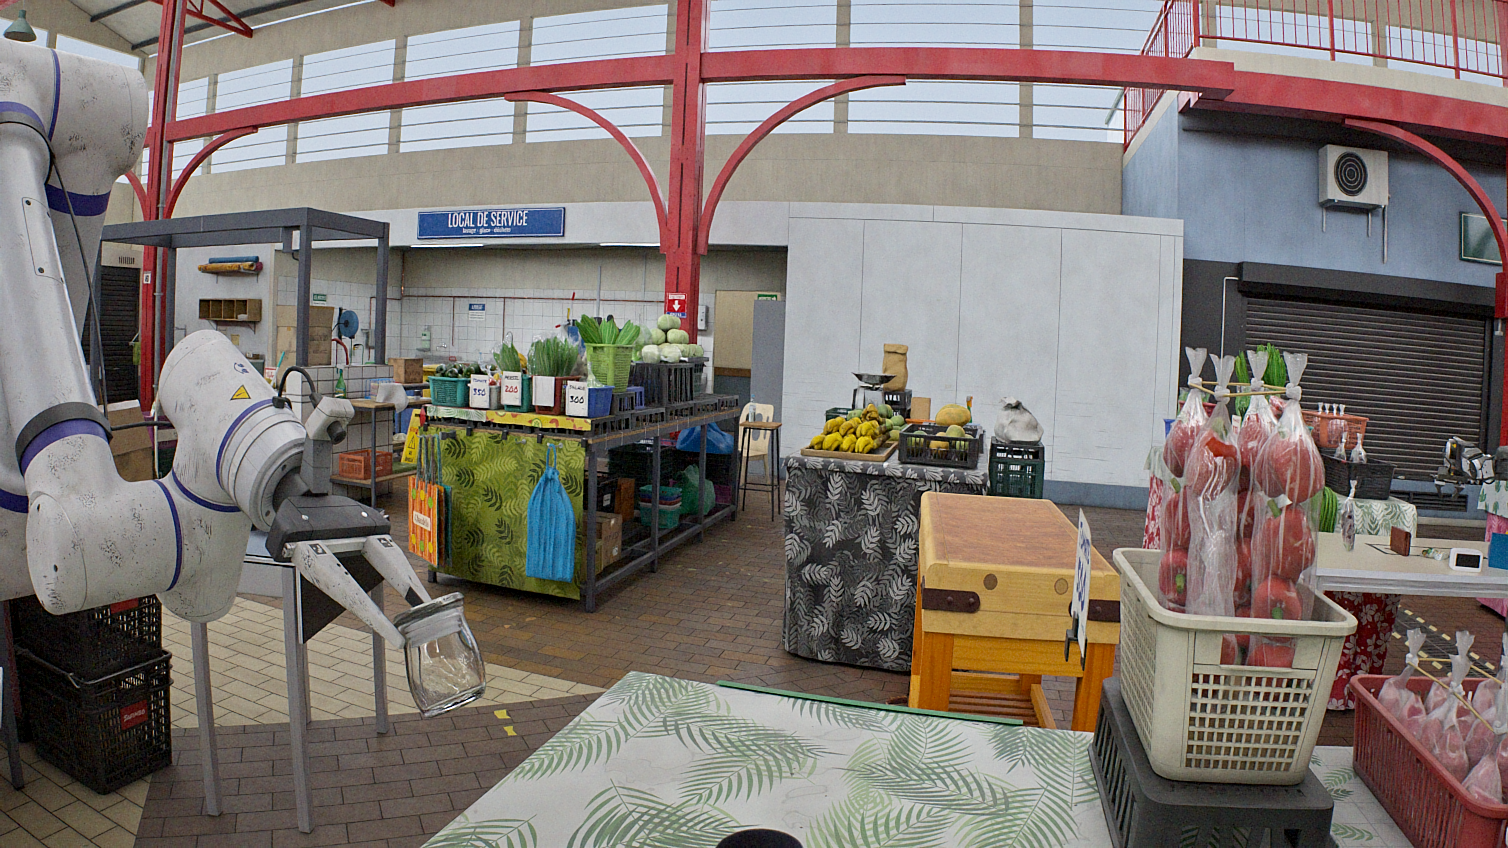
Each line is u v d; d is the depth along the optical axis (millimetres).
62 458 681
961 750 1194
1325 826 775
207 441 751
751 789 1069
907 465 4194
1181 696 850
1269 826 790
